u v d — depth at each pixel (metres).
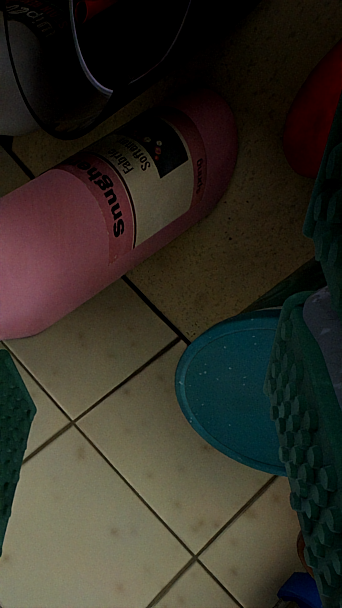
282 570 0.333
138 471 0.342
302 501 0.057
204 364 0.241
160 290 0.380
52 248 0.220
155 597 0.313
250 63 0.251
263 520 0.344
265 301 0.222
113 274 0.262
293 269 0.290
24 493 0.321
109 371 0.368
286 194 0.270
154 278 0.377
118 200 0.235
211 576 0.325
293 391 0.056
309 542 0.056
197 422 0.273
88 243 0.231
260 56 0.247
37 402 0.348
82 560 0.311
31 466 0.329
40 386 0.355
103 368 0.368
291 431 0.057
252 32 0.245
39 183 0.231
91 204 0.228
